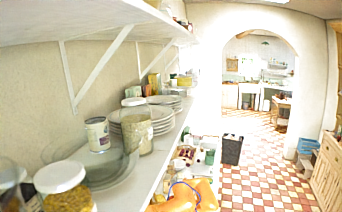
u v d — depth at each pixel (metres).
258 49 5.331
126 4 0.289
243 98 6.485
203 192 0.922
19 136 0.540
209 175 1.941
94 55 0.796
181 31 0.752
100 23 0.436
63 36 0.532
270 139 4.184
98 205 0.490
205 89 3.412
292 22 2.073
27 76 0.525
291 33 2.196
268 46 5.106
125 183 0.552
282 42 4.782
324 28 1.757
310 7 1.451
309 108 2.693
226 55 5.951
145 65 1.340
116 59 0.967
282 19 2.140
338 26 1.122
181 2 2.467
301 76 2.499
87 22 0.399
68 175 0.314
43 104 0.601
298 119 2.899
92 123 0.682
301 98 2.690
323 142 2.230
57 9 0.255
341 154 1.722
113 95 0.991
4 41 0.377
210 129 3.804
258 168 3.282
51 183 0.301
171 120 0.787
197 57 3.183
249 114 5.827
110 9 0.312
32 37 0.430
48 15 0.276
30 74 0.533
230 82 6.003
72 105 0.721
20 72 0.500
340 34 1.259
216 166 2.092
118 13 0.353
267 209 2.448
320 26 1.789
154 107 0.896
